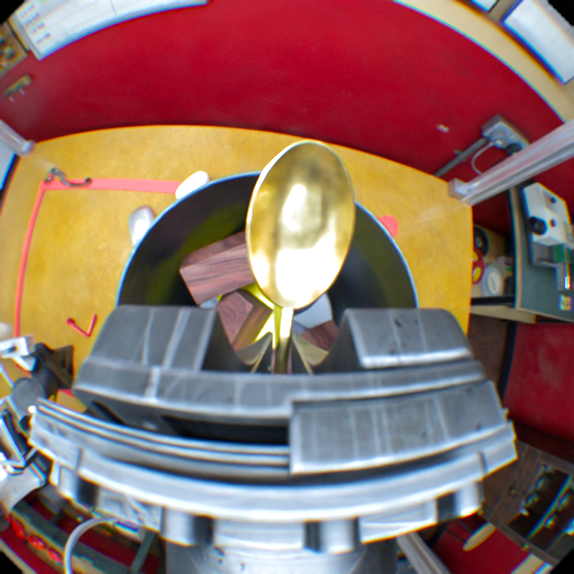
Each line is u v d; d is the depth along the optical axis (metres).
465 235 0.536
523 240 0.579
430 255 0.522
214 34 0.380
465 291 0.526
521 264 0.571
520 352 1.302
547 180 0.550
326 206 0.137
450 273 0.525
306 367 0.079
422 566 0.266
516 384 1.261
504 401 1.329
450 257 0.527
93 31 0.244
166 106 0.659
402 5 0.231
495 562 0.457
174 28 0.339
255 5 0.295
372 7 0.262
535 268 0.579
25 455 0.167
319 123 0.722
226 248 0.313
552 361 0.975
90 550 0.481
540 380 1.041
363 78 0.491
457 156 0.678
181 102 0.646
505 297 0.642
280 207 0.137
